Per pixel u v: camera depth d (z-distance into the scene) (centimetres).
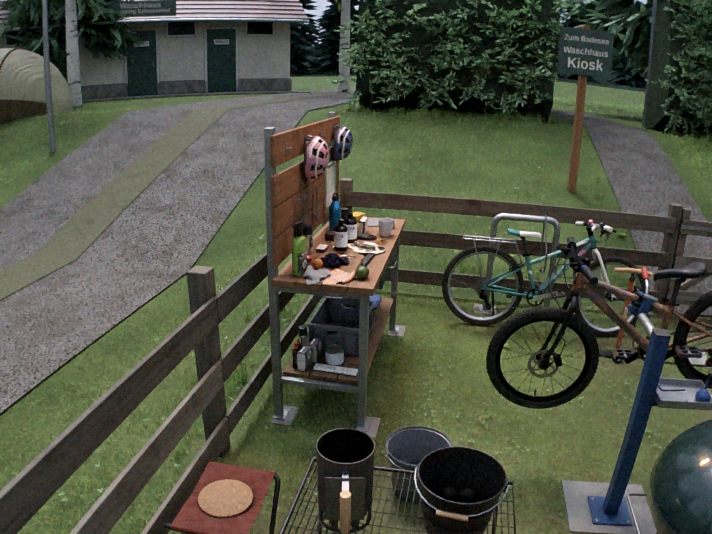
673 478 119.4
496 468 158.0
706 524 105.1
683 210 399.6
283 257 266.8
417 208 437.4
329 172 341.8
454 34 797.8
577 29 533.9
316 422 287.5
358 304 335.1
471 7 794.4
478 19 801.0
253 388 285.3
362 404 278.6
